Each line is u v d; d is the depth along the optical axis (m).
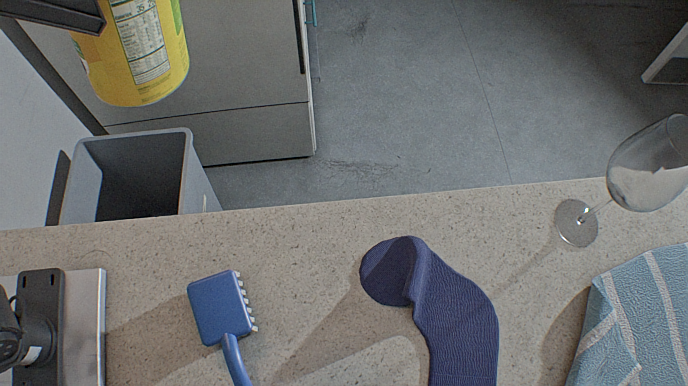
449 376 0.436
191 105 1.183
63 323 0.440
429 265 0.486
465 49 1.798
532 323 0.461
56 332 0.425
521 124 1.638
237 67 1.059
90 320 0.443
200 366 0.442
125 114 1.172
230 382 0.436
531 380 0.434
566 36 1.862
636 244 0.499
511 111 1.664
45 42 0.848
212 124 1.288
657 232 0.505
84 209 1.034
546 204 0.523
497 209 0.520
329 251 0.498
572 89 1.723
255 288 0.480
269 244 0.501
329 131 1.615
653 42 1.888
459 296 0.472
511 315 0.466
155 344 0.450
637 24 1.939
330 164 1.557
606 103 1.698
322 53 1.777
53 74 1.014
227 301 0.437
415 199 0.525
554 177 1.542
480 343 0.450
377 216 0.516
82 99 1.072
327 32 1.829
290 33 0.969
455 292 0.474
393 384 0.437
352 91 1.693
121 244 0.499
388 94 1.688
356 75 1.727
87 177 1.059
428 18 1.875
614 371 0.423
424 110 1.658
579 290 0.476
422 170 1.549
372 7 1.901
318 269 0.489
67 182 0.976
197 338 0.455
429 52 1.785
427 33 1.834
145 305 0.468
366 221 0.513
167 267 0.488
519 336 0.455
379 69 1.741
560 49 1.822
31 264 0.485
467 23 1.869
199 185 1.144
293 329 0.461
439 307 0.468
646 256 0.486
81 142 1.025
